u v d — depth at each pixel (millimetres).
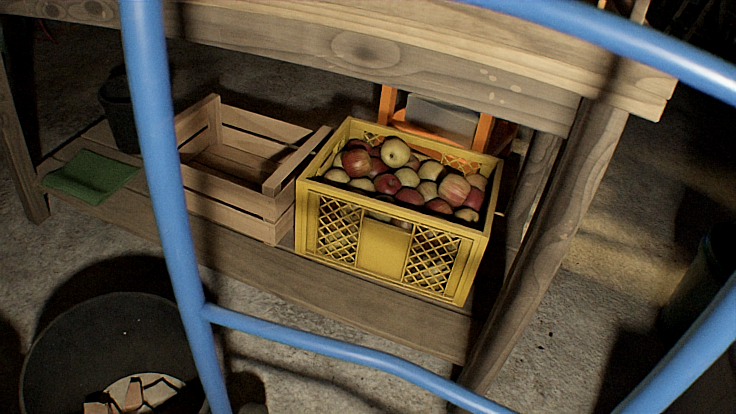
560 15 175
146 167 293
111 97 1358
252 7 586
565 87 499
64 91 1968
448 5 496
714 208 1752
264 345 1102
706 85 156
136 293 843
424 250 994
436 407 1017
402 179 1097
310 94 2074
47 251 1234
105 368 891
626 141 2095
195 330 404
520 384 1074
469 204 1062
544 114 566
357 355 375
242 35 662
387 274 1074
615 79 469
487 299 1077
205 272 1253
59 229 1306
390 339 989
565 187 601
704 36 3440
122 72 2138
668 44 158
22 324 1036
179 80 2096
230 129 1393
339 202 1037
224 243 1134
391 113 1624
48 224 1316
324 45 626
